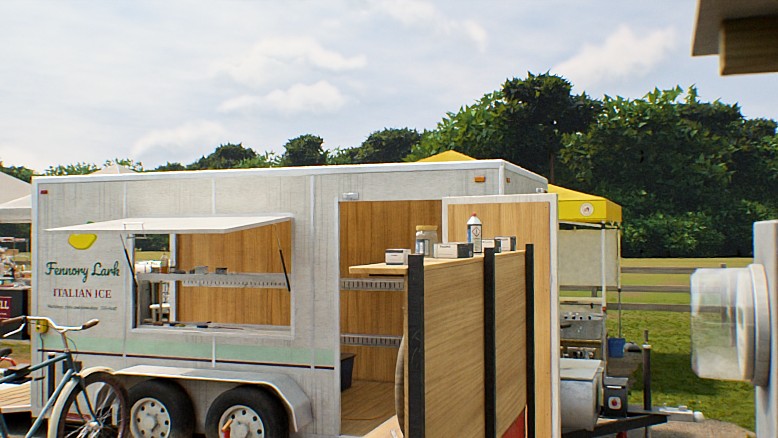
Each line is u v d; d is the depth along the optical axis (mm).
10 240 16769
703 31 665
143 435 6208
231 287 8533
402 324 7837
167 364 6340
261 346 6041
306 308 5913
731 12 607
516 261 3950
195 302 8690
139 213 6461
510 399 3759
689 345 12281
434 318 2556
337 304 5823
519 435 4059
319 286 5879
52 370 6598
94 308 6605
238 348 6112
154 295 15473
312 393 5884
